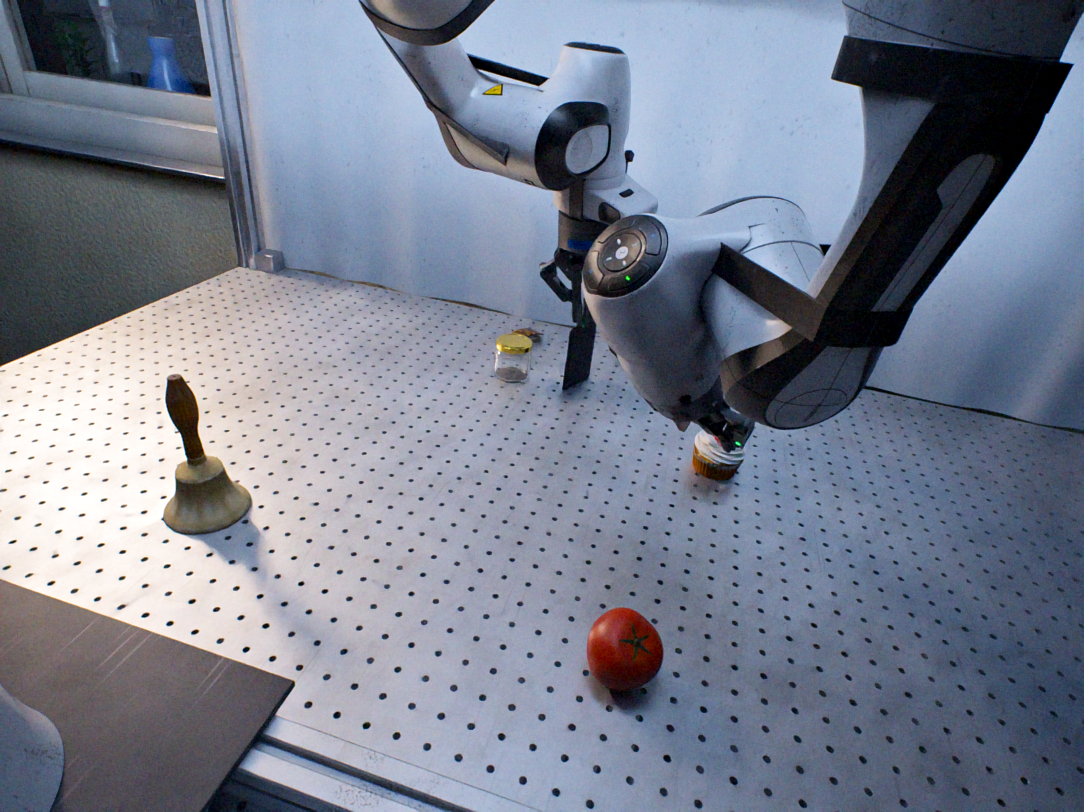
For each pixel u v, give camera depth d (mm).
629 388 963
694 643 561
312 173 1150
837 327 359
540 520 682
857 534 716
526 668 522
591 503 715
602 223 759
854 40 304
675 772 459
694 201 985
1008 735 514
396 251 1170
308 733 417
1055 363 955
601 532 675
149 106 1416
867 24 295
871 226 319
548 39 926
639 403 926
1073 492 839
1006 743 507
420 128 1042
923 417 980
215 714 415
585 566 629
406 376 924
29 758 353
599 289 447
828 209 935
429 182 1086
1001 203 873
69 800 363
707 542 679
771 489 774
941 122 278
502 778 443
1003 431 967
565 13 904
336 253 1209
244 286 1151
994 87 265
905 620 611
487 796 394
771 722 502
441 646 531
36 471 667
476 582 596
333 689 488
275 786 389
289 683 439
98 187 1439
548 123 605
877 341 368
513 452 786
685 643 560
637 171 981
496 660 525
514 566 619
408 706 485
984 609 634
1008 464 884
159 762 386
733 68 882
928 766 483
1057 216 863
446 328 1083
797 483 791
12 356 1813
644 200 727
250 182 1159
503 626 556
